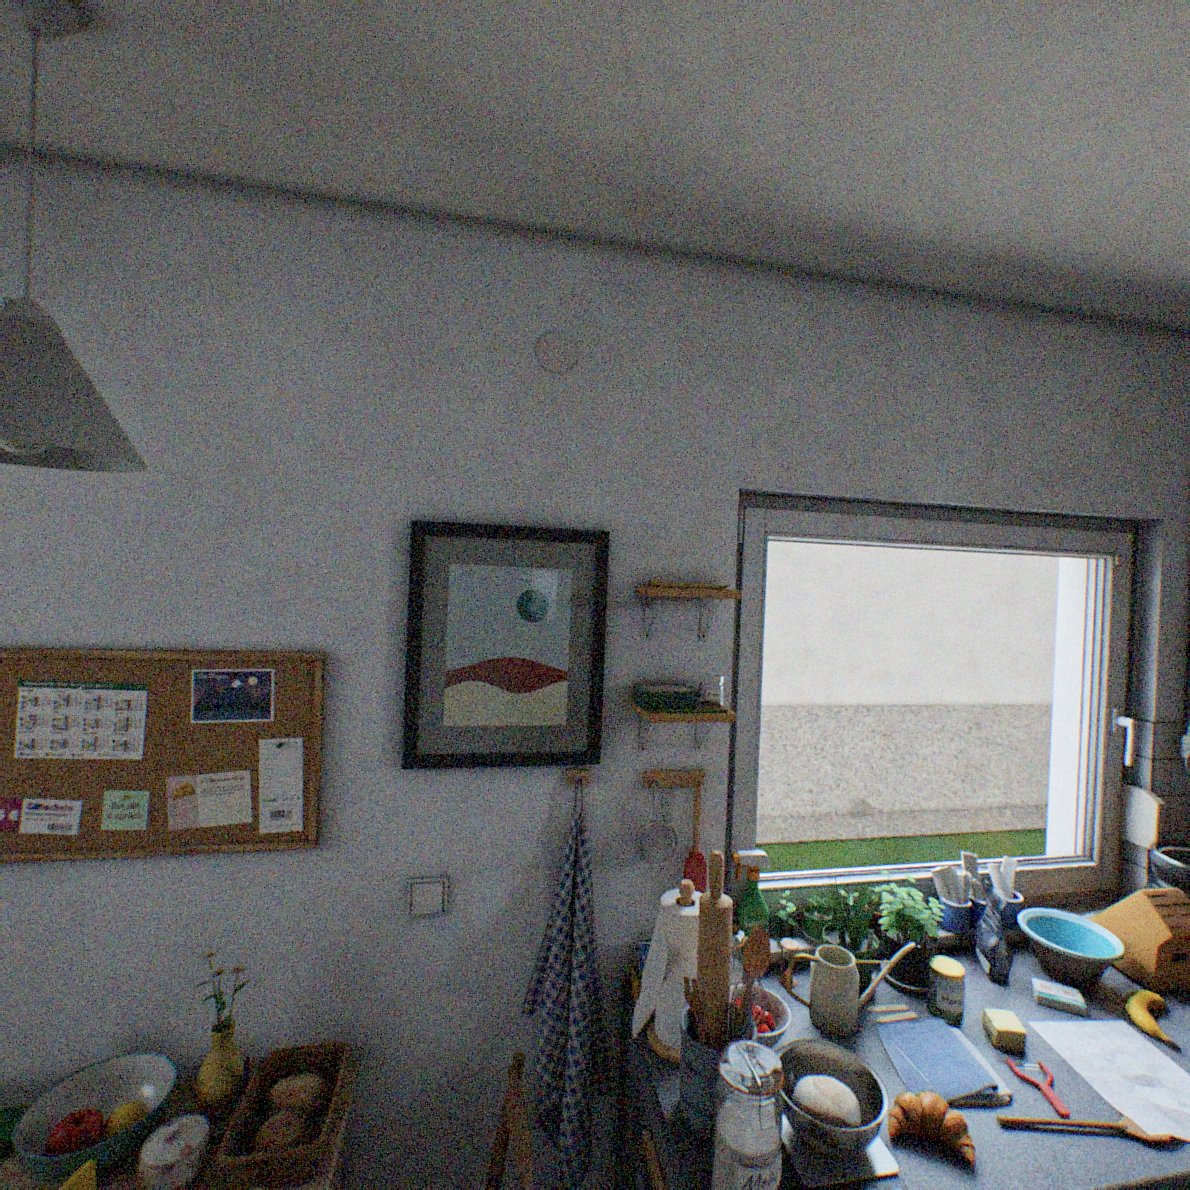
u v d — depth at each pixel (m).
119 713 1.165
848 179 1.121
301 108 1.000
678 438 1.397
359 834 1.268
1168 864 1.513
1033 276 1.435
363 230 1.253
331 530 1.248
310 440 1.238
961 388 1.549
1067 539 1.683
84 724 1.153
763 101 0.949
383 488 1.268
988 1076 1.113
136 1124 1.007
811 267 1.434
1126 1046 1.237
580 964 1.278
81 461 0.946
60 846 1.149
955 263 1.392
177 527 1.191
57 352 0.811
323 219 1.237
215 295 1.199
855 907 1.413
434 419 1.287
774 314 1.441
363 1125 1.278
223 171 1.168
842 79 0.902
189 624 1.197
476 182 1.171
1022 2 0.774
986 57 0.856
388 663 1.275
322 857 1.254
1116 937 1.453
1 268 1.126
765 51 0.860
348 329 1.249
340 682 1.256
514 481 1.323
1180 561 1.702
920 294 1.521
